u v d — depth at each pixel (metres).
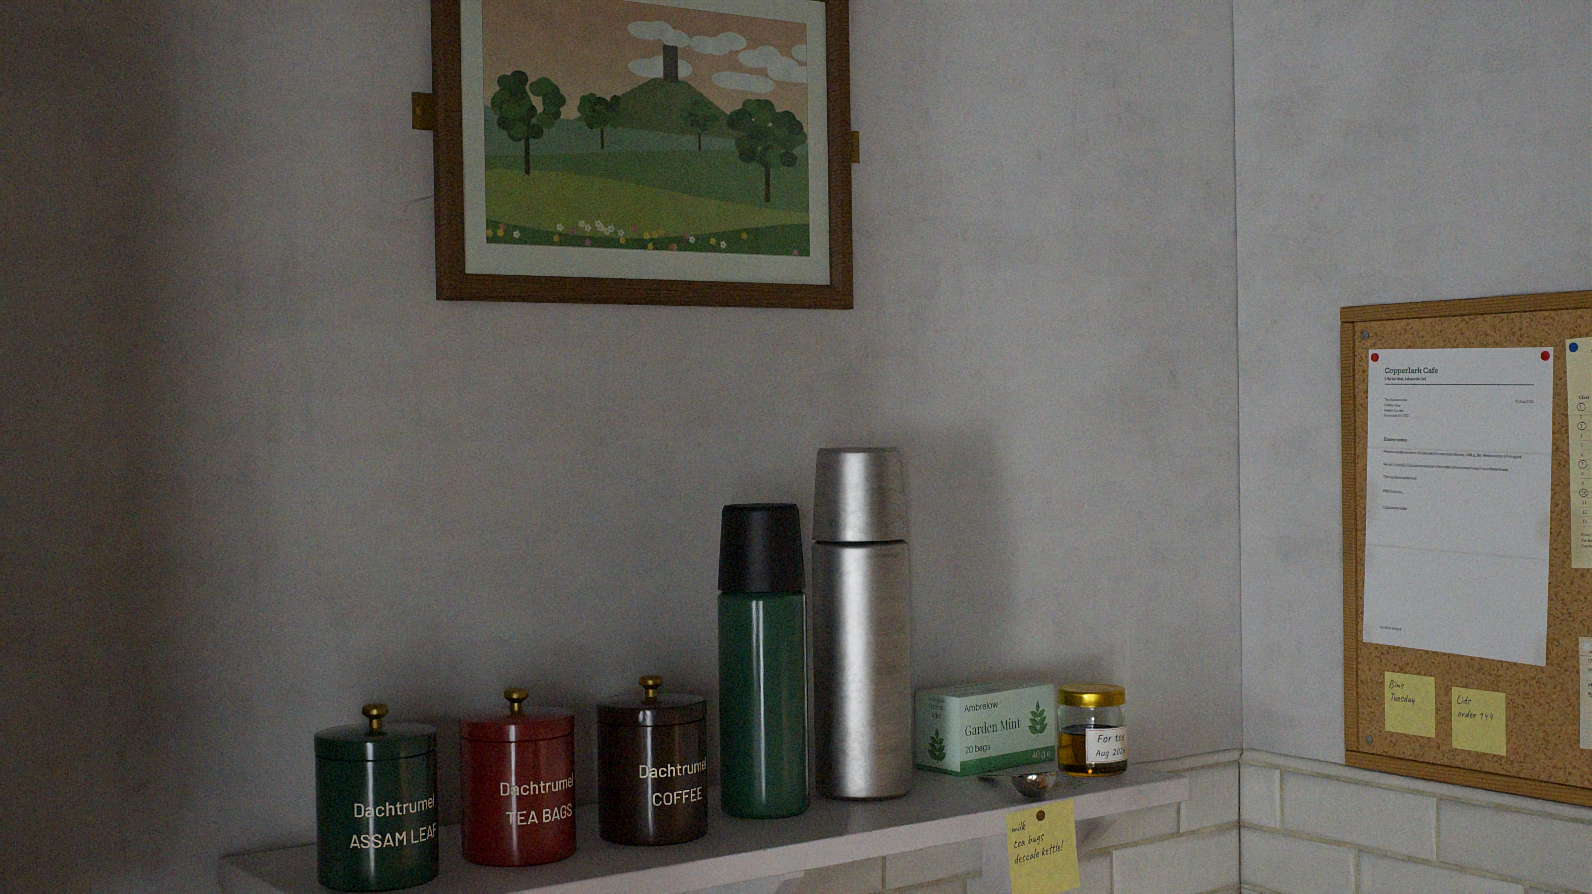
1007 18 1.941
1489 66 1.865
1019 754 1.801
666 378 1.714
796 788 1.591
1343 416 1.992
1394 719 1.953
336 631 1.539
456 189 1.579
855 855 1.524
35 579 1.406
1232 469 2.132
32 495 1.405
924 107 1.880
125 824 1.444
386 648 1.563
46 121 1.410
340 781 1.358
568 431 1.657
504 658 1.624
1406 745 1.944
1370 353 1.968
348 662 1.545
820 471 1.667
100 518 1.432
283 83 1.512
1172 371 2.077
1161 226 2.066
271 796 1.509
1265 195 2.096
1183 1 2.084
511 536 1.627
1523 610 1.828
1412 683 1.934
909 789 1.674
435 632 1.588
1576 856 1.797
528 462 1.635
